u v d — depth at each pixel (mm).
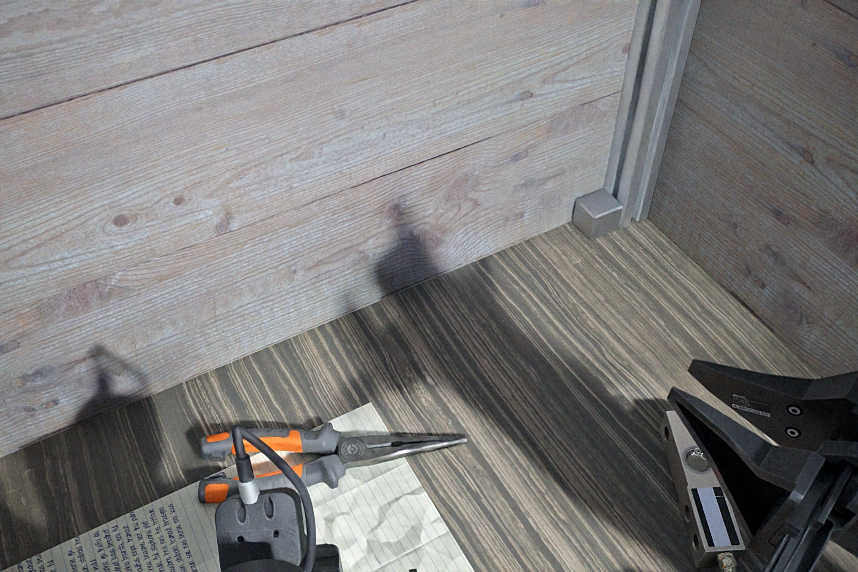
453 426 754
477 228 862
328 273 794
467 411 765
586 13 738
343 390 783
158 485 717
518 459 730
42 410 725
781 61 689
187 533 686
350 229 769
